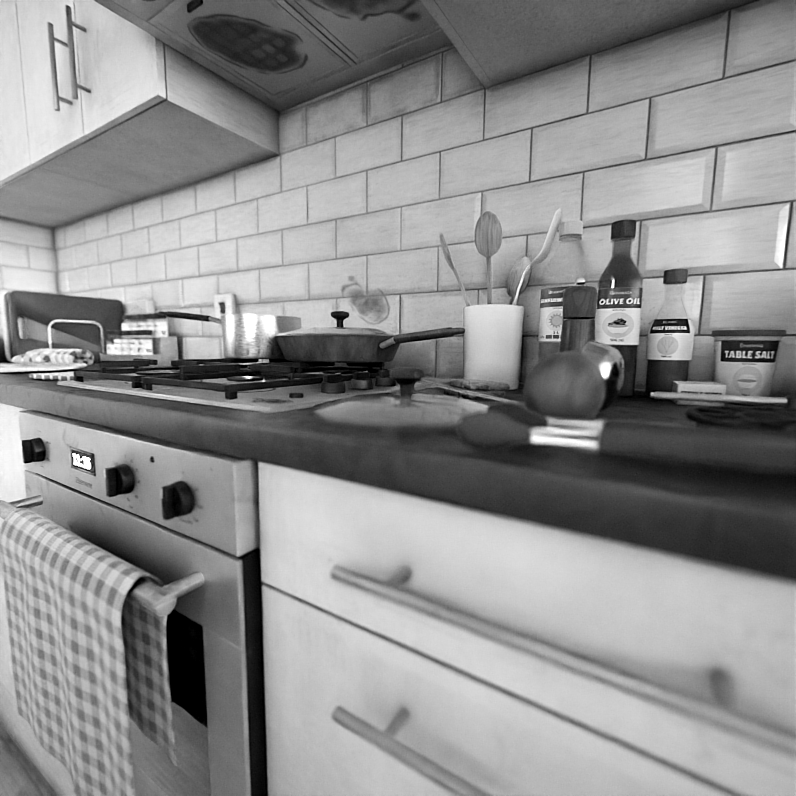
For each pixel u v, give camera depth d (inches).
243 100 43.06
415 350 40.45
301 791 18.81
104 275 70.24
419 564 14.29
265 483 18.08
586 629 11.59
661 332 26.44
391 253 40.96
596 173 31.05
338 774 17.43
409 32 34.84
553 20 27.45
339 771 17.38
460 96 35.96
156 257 61.79
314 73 40.24
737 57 26.32
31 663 24.22
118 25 38.39
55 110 43.24
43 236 77.24
